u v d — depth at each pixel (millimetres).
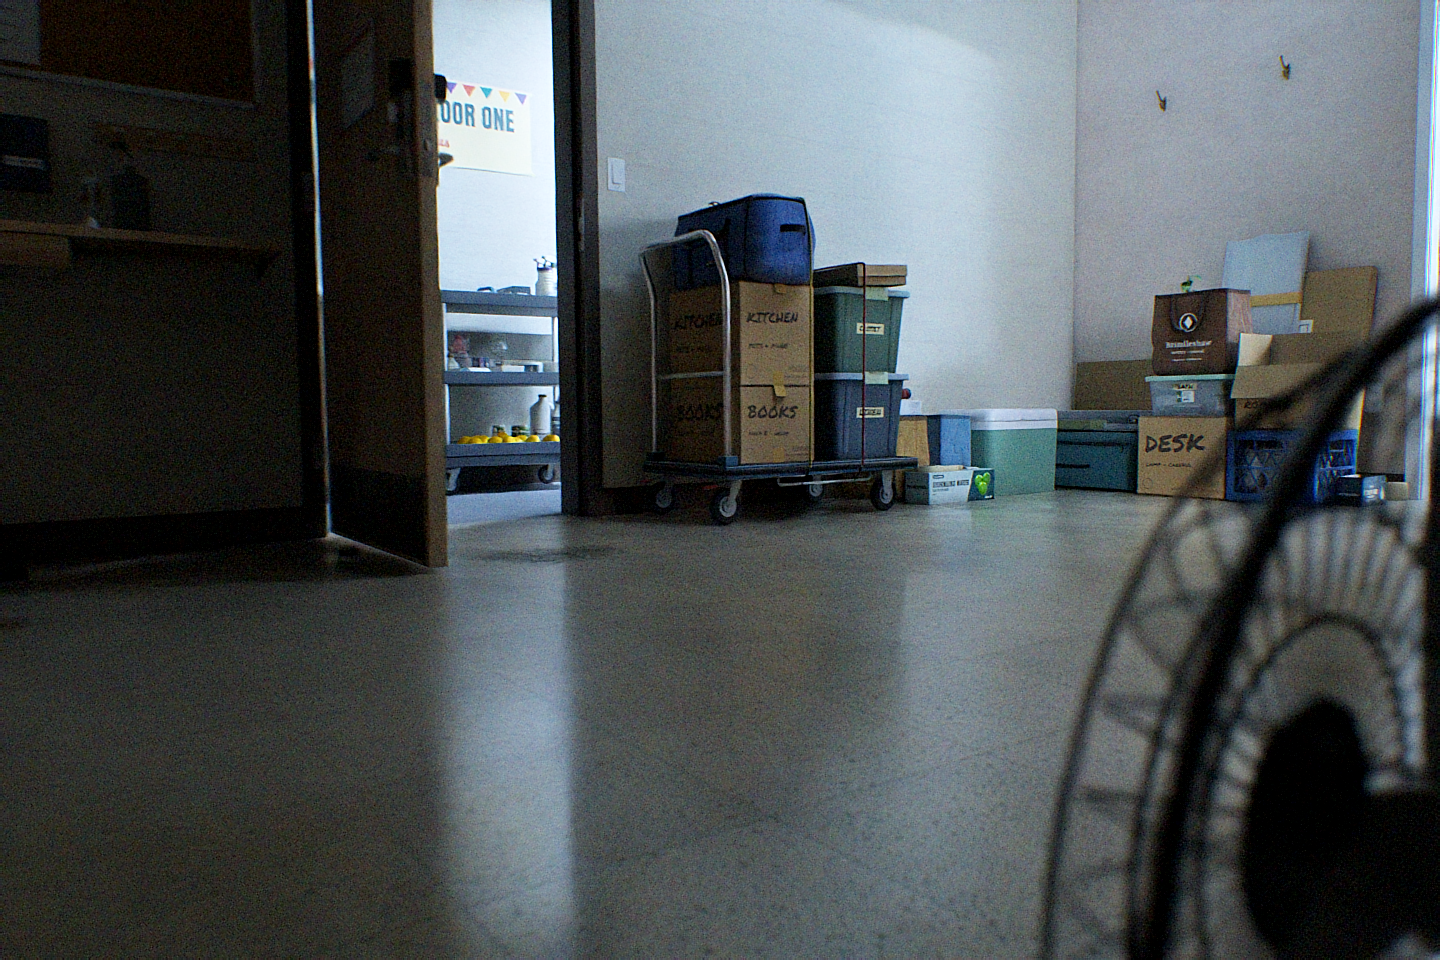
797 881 846
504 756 1157
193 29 2904
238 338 3020
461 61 5095
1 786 1080
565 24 3637
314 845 925
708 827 956
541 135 5358
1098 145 5089
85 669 1570
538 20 5318
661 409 3867
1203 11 4622
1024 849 902
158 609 2043
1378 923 263
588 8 3601
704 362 3564
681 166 3866
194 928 779
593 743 1199
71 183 2766
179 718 1313
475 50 5134
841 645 1677
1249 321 4159
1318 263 4272
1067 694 1381
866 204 4408
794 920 781
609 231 3705
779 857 891
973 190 4786
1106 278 5087
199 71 2917
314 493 3153
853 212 4368
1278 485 246
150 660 1623
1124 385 5001
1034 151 5020
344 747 1194
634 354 3789
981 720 1271
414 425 2481
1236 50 4509
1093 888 828
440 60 5035
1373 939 267
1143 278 4923
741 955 732
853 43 4323
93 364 2815
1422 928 288
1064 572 2380
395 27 2461
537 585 2276
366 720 1297
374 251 2676
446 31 5045
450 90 5065
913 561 2570
